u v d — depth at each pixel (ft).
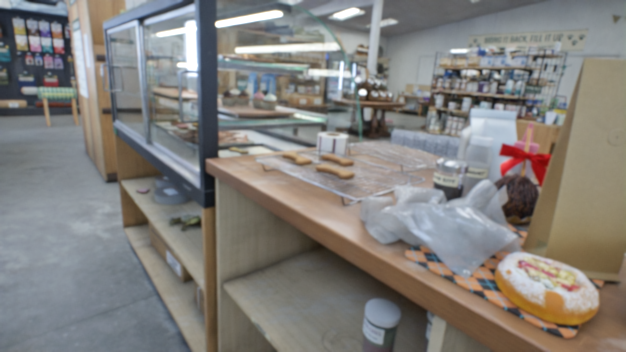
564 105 23.651
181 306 4.803
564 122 1.417
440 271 1.413
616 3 28.134
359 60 29.555
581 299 1.125
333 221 1.863
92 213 8.372
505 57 12.188
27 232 7.234
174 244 4.409
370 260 1.569
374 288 3.391
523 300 1.170
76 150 14.248
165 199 5.673
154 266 5.723
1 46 21.383
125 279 5.878
